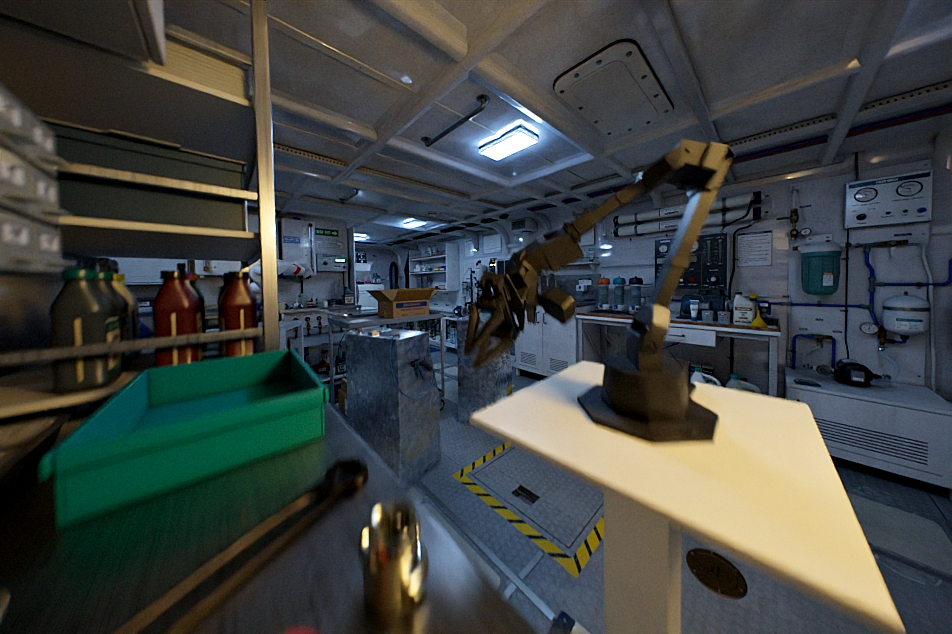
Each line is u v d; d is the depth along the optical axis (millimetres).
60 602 199
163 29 523
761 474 321
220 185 649
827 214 1882
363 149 1618
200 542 244
